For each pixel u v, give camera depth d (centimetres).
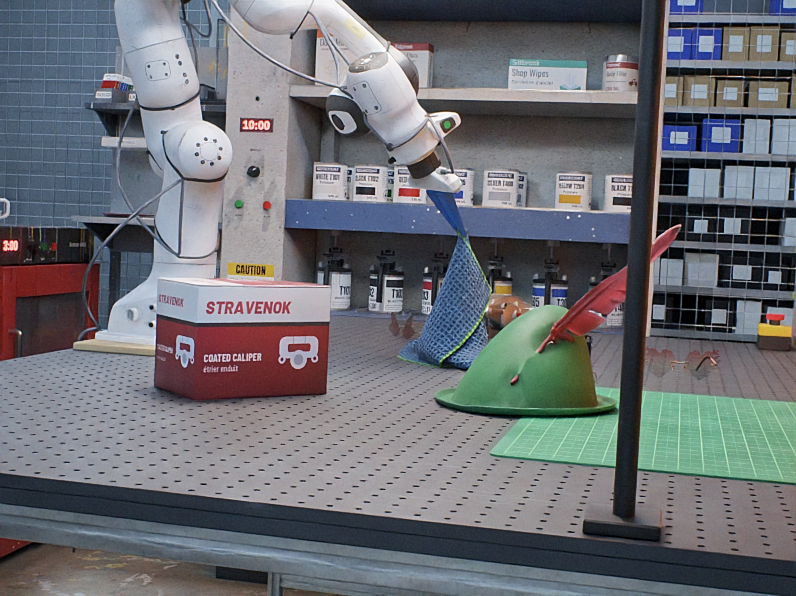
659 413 150.7
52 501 99.1
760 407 160.5
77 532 100.2
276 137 340.8
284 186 341.1
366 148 376.4
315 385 154.4
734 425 143.6
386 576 92.9
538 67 336.4
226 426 127.9
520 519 92.5
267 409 140.8
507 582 91.2
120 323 199.2
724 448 127.2
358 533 92.3
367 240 377.9
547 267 338.2
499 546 89.4
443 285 195.4
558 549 88.2
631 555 86.8
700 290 589.6
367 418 137.7
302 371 153.1
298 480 102.8
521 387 145.6
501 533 89.2
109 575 353.5
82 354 186.8
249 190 343.6
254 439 121.1
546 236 325.3
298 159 351.9
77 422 126.0
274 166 341.4
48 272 365.9
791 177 598.3
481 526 89.8
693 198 588.0
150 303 196.5
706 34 585.7
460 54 368.0
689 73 606.2
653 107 88.0
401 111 182.9
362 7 351.7
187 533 97.1
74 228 386.2
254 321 148.3
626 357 89.5
